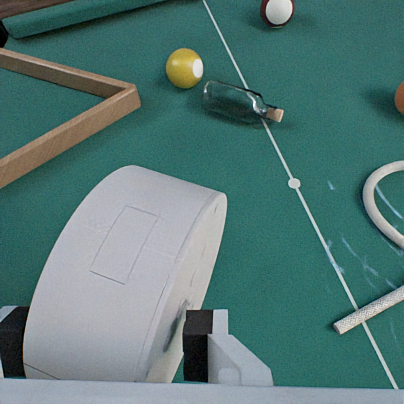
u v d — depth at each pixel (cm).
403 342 32.6
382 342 32.8
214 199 12.9
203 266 15.3
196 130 46.5
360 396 7.6
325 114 46.1
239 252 38.0
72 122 44.2
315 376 31.9
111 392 7.7
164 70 52.3
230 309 35.2
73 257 10.8
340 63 50.2
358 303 34.6
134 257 10.7
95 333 10.3
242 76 50.5
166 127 47.1
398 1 55.7
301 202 40.3
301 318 34.3
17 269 39.0
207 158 44.2
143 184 12.8
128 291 10.3
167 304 10.4
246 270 37.0
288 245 38.0
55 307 10.6
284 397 7.5
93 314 10.3
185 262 11.1
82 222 11.3
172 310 11.5
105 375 10.4
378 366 31.9
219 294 36.0
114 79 47.3
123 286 10.4
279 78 49.8
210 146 45.0
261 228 39.1
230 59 52.4
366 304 34.5
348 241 37.7
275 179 42.0
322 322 34.0
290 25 54.9
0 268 39.2
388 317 33.8
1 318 12.1
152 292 10.3
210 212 12.7
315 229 38.6
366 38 52.2
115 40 56.5
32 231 41.1
